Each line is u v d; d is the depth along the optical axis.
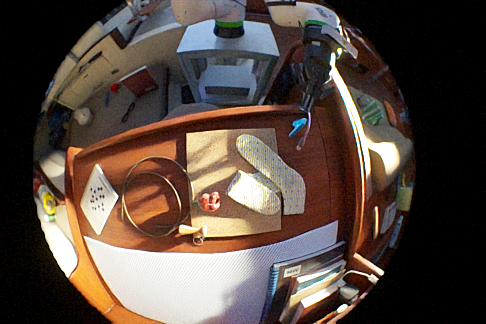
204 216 0.297
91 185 0.294
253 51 0.434
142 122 0.682
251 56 0.467
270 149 0.303
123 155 0.313
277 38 1.142
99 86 0.673
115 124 0.685
